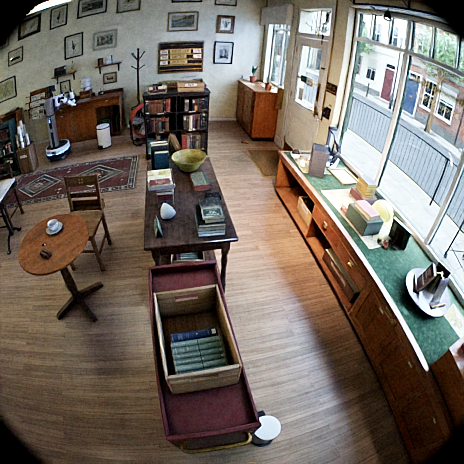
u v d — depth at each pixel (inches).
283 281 102.84
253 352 80.16
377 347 71.90
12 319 73.85
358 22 90.06
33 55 140.43
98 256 93.67
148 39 170.66
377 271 75.27
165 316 47.21
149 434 56.57
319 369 75.85
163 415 33.03
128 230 117.73
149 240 70.63
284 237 121.80
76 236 70.37
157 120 155.16
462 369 38.94
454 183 66.15
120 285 94.92
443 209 72.85
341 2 89.02
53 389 59.57
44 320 77.63
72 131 185.89
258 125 195.13
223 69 203.96
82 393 61.64
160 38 172.87
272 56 193.17
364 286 79.05
